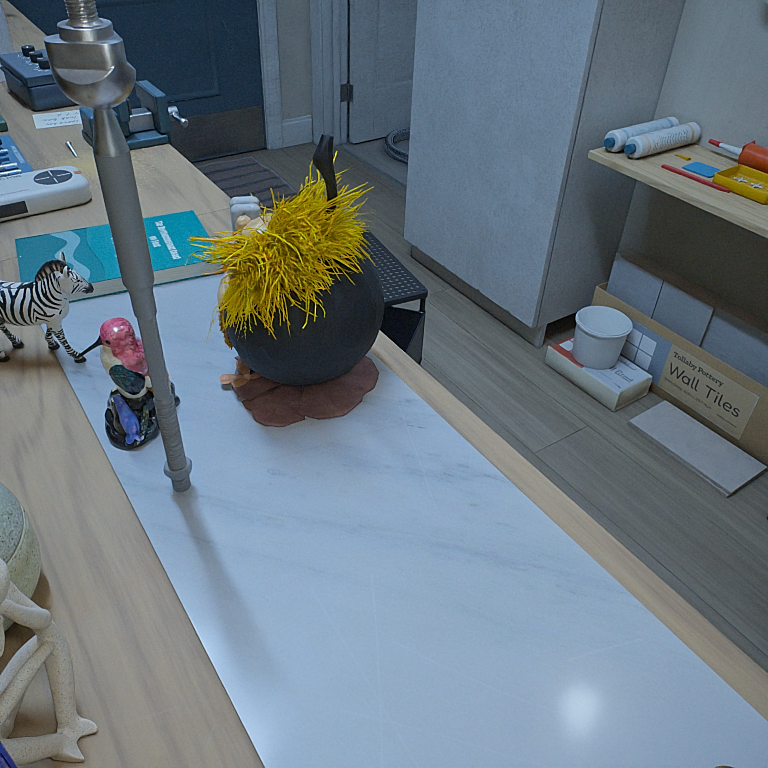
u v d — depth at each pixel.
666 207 1.853
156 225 0.738
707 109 1.672
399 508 0.466
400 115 3.370
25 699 0.361
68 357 0.581
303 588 0.416
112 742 0.346
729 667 0.388
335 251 0.473
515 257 1.965
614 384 1.849
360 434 0.521
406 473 0.491
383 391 0.561
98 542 0.439
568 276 1.966
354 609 0.406
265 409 0.538
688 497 1.633
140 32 2.672
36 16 2.459
